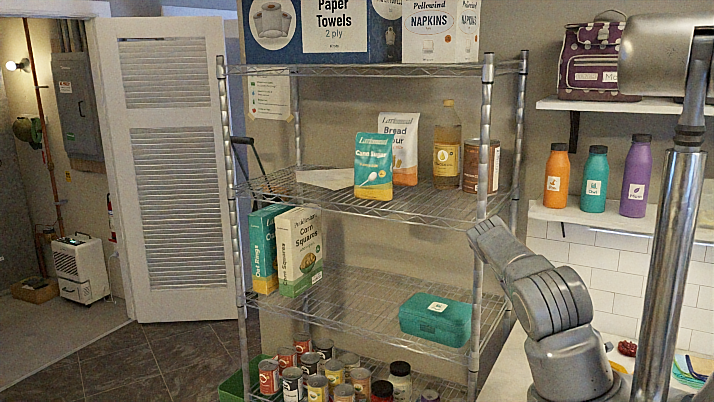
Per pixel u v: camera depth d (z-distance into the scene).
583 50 1.450
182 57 3.261
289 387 1.959
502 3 1.689
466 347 2.061
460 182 1.906
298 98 2.111
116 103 3.308
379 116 1.825
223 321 3.743
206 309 3.718
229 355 3.326
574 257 1.766
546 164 1.585
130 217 3.510
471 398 1.561
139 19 3.183
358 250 2.196
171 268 3.631
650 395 0.833
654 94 0.769
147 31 3.204
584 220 1.499
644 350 0.826
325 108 2.105
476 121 1.823
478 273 1.453
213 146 3.431
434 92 1.871
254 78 2.237
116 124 3.343
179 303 3.695
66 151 3.784
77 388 3.029
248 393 2.046
